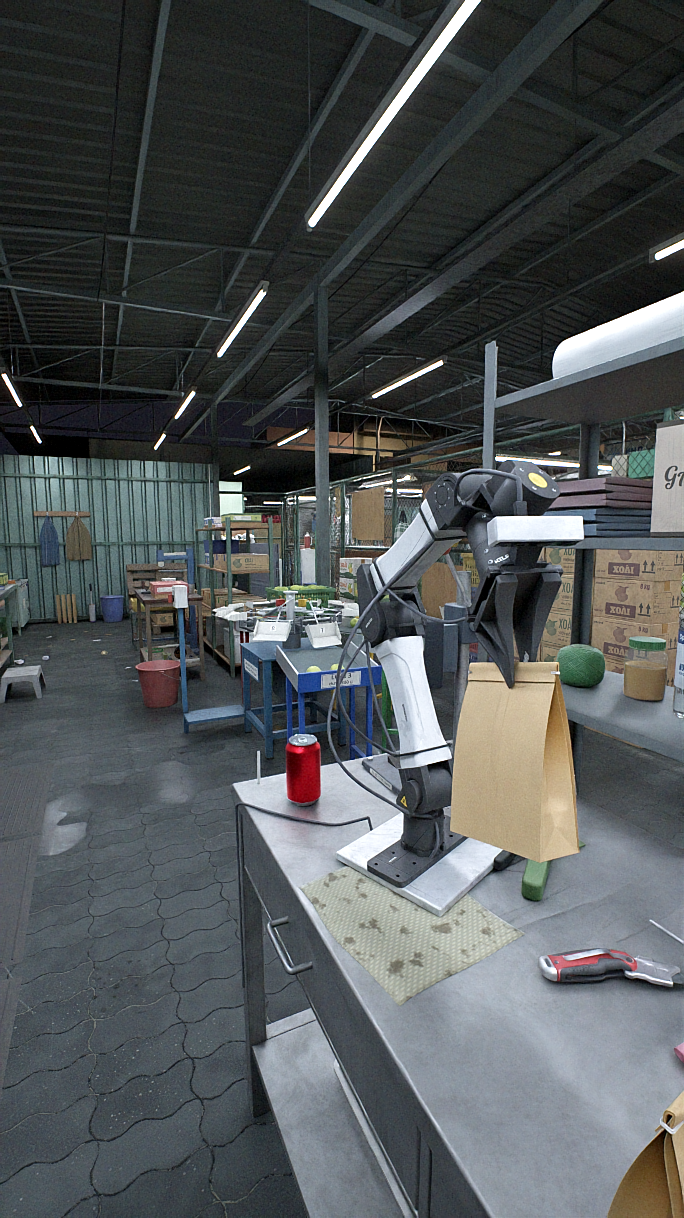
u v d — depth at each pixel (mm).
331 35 3308
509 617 559
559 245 6477
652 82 3928
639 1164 295
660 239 2560
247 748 3308
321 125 4014
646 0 3088
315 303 4793
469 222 5839
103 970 1579
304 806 994
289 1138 947
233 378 7588
